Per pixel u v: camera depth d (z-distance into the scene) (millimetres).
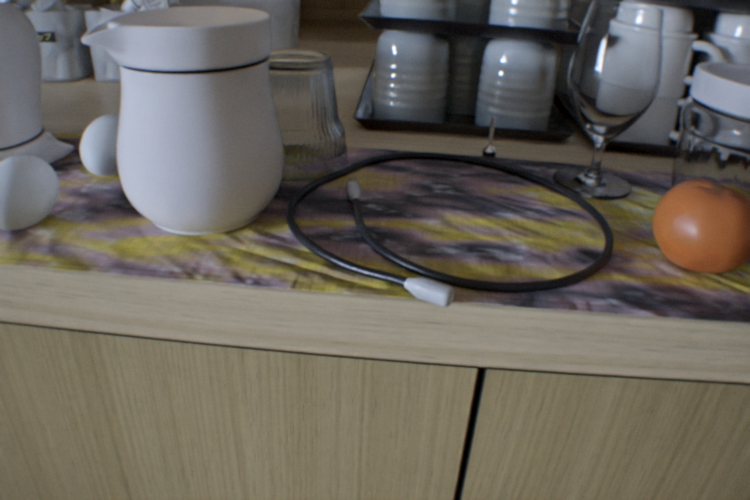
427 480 446
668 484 433
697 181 361
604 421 406
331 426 426
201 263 352
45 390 434
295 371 404
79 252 356
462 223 413
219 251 365
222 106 339
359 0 1223
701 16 607
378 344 351
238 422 432
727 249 339
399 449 432
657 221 369
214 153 344
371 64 860
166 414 434
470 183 476
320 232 392
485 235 399
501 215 427
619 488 438
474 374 394
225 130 344
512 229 408
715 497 437
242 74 340
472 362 352
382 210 425
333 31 1110
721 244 339
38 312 360
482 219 420
